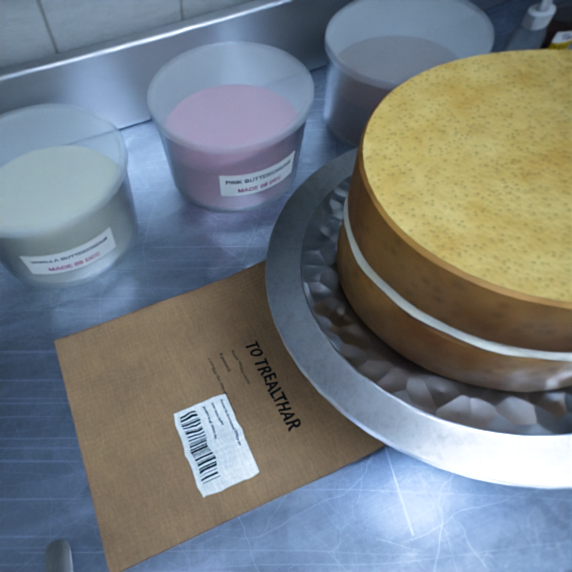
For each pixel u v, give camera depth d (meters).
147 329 0.474
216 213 0.559
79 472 0.410
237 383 0.440
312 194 0.409
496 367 0.283
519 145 0.282
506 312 0.242
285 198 0.565
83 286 0.512
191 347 0.462
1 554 0.381
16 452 0.422
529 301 0.231
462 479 0.393
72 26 0.550
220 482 0.394
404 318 0.291
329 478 0.397
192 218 0.556
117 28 0.569
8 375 0.461
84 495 0.400
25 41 0.545
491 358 0.277
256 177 0.511
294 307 0.351
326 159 0.596
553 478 0.283
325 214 0.393
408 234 0.252
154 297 0.500
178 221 0.555
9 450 0.423
